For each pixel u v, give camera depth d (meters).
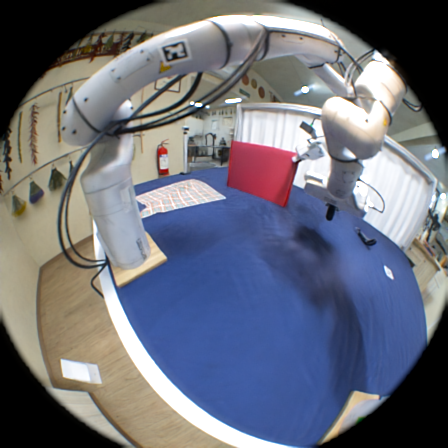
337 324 0.158
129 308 0.178
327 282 0.246
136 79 0.061
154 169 1.663
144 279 0.233
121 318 0.160
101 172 0.123
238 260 0.298
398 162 0.246
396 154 0.236
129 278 0.216
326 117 0.105
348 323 0.152
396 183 0.316
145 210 0.429
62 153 0.575
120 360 0.435
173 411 0.236
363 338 0.109
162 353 0.131
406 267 0.225
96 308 0.675
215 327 0.178
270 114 0.788
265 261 0.300
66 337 0.331
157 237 0.337
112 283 0.211
